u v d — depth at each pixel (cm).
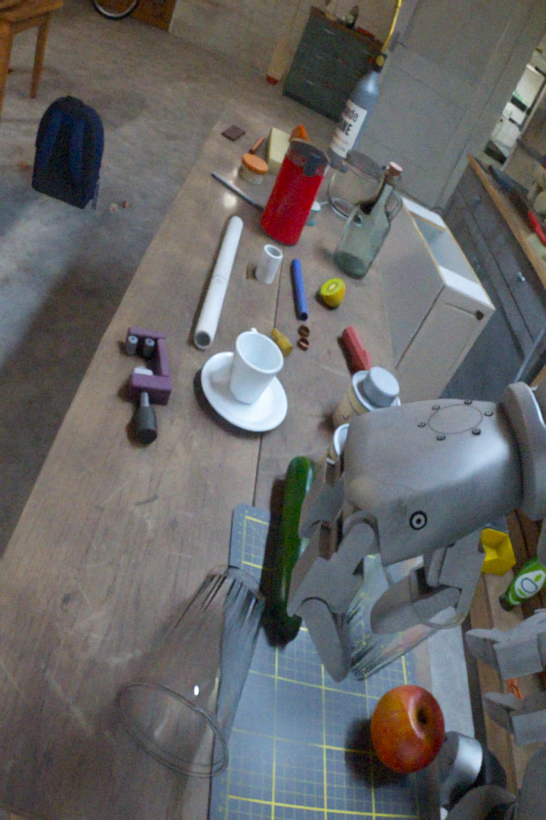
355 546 23.3
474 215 260.7
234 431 65.0
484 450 22.5
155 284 77.7
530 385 174.6
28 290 195.7
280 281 92.6
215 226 96.2
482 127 432.8
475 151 445.8
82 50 401.1
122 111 342.4
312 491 31.3
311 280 97.3
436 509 22.0
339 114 531.7
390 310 195.0
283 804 39.2
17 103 295.0
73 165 226.2
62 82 340.5
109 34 459.0
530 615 159.3
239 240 96.3
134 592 46.9
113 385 61.8
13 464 147.4
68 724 37.3
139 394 60.9
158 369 64.3
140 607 46.2
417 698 42.7
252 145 132.4
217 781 38.6
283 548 52.6
